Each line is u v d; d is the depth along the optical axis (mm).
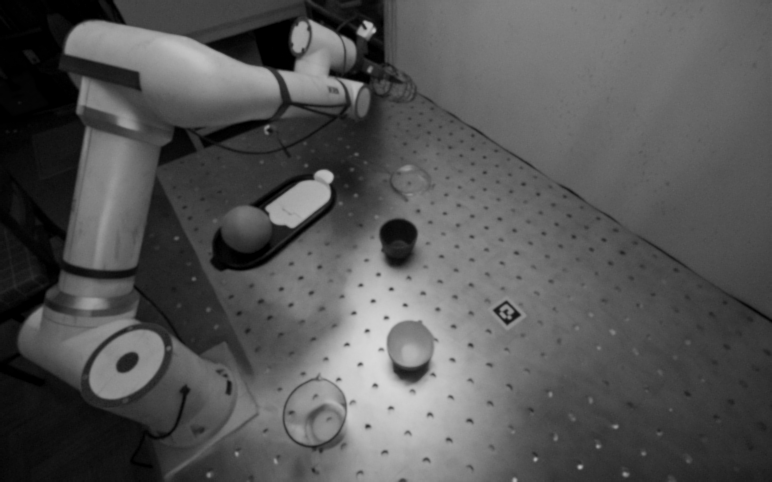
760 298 727
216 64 452
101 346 494
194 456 594
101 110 462
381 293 791
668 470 575
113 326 524
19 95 2641
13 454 1340
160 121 504
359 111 798
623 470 586
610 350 698
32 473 1300
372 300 788
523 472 578
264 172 1056
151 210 970
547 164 993
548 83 877
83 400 1454
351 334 733
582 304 762
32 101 2715
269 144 1140
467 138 1133
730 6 561
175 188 1023
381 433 619
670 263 820
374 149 1110
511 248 859
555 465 583
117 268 526
